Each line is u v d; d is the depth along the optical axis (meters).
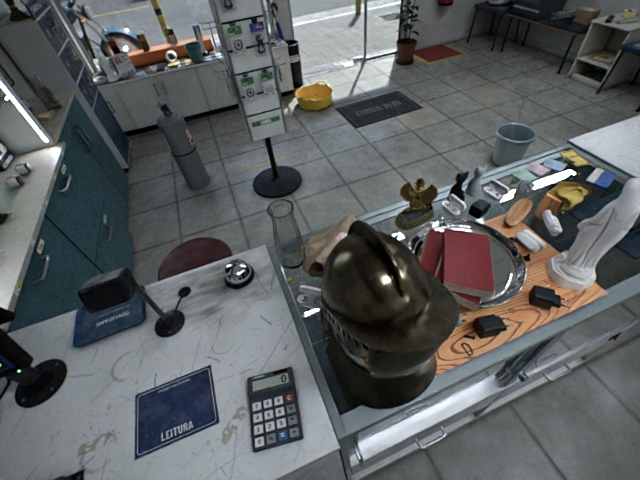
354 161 2.860
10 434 0.685
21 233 1.267
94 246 1.720
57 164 1.614
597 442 1.351
